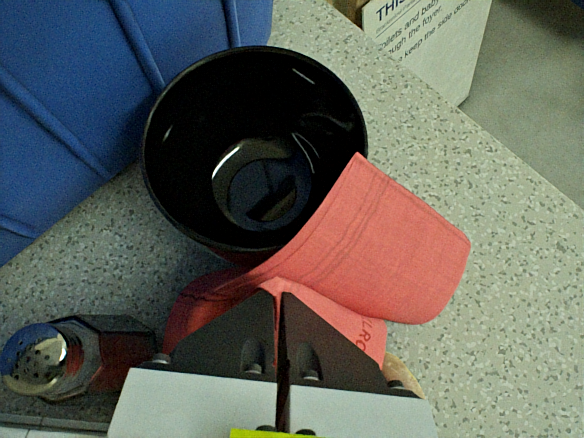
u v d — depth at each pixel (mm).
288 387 136
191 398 124
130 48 235
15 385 188
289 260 222
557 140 1304
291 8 365
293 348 154
